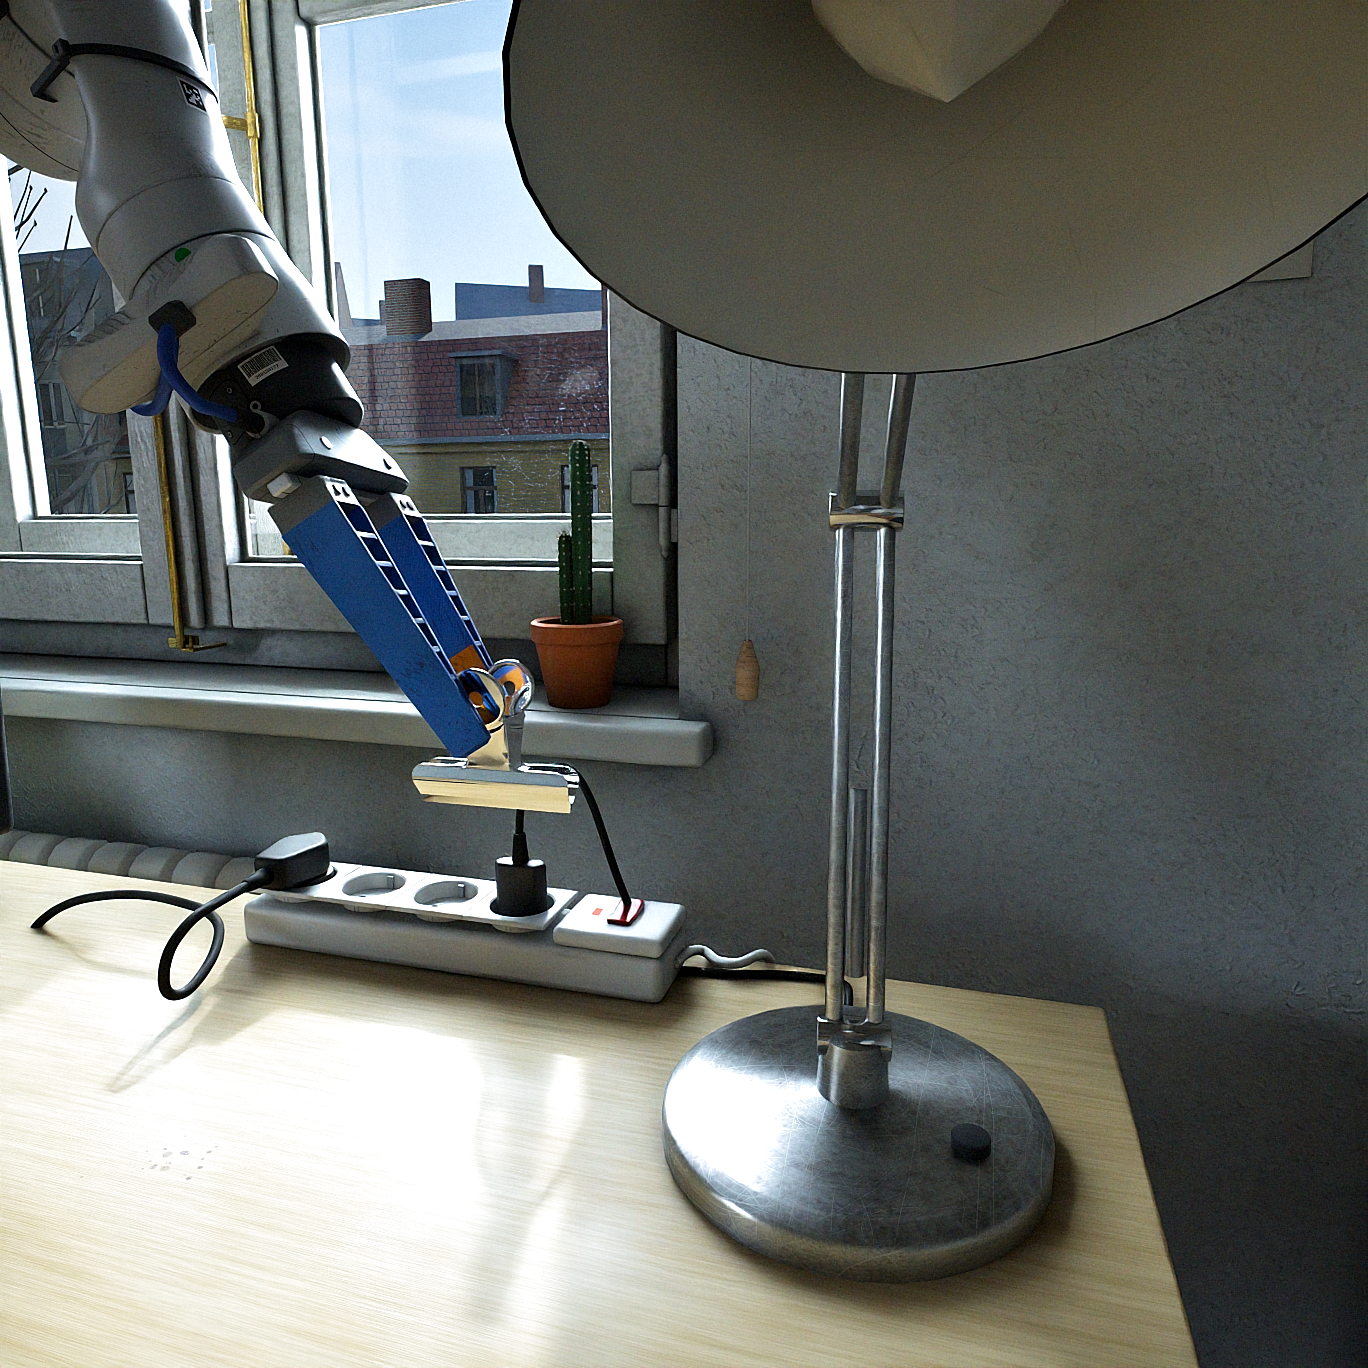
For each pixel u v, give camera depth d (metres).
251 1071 0.473
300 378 0.394
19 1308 0.333
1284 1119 0.677
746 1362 0.311
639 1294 0.338
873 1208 0.354
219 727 0.838
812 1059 0.444
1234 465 0.614
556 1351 0.315
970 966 0.723
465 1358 0.313
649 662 0.875
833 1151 0.382
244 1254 0.357
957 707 0.691
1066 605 0.658
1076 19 0.183
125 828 0.944
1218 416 0.611
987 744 0.690
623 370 0.796
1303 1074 0.668
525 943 0.550
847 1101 0.406
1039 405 0.640
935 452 0.664
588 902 0.575
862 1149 0.383
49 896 0.686
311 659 0.981
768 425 0.694
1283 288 0.589
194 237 0.385
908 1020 0.483
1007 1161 0.378
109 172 0.384
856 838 0.426
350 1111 0.441
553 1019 0.519
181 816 0.921
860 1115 0.402
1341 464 0.597
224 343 0.373
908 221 0.208
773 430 0.693
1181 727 0.651
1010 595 0.667
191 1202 0.384
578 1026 0.512
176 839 0.928
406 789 0.841
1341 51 0.151
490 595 0.869
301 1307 0.333
